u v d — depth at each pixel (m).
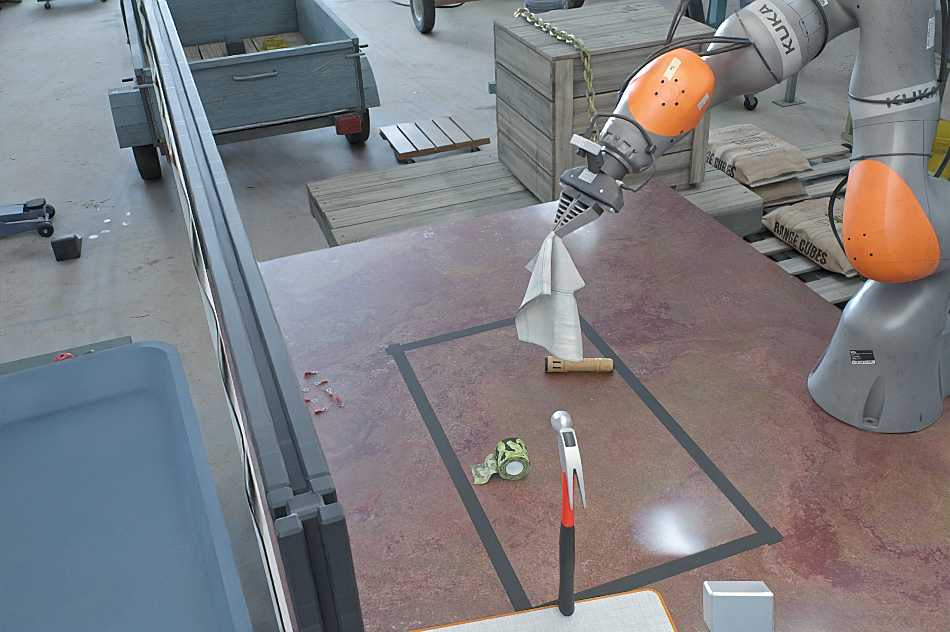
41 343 3.393
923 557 1.390
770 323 1.955
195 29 5.219
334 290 2.155
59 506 1.198
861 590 1.342
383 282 2.178
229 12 5.238
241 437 0.464
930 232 1.449
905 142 1.447
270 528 1.502
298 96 4.105
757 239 3.728
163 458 1.272
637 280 2.134
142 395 1.400
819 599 1.332
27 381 1.356
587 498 1.529
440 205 3.291
